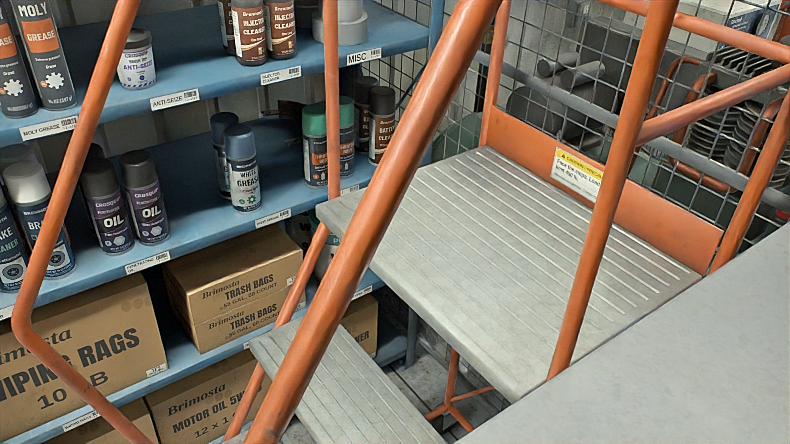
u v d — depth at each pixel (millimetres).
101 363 1380
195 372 1649
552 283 973
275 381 470
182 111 1679
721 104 669
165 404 1580
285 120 1807
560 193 1180
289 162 1619
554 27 2436
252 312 1583
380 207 422
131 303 1348
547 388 201
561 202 1160
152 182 1248
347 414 1062
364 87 1556
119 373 1424
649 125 607
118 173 1541
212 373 1649
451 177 1209
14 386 1279
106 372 1401
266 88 1803
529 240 1061
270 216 1435
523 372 826
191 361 1532
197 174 1553
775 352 218
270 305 1610
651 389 202
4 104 1022
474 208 1131
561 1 2384
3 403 1284
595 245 661
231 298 1518
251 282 1532
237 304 1540
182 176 1543
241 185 1379
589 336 884
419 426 1050
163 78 1194
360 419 1057
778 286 247
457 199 1153
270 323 1644
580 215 1128
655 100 1545
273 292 1596
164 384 1498
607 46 1875
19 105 1027
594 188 1126
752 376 209
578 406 196
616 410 195
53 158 1537
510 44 2332
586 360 211
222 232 1376
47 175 1521
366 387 1112
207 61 1270
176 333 1604
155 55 1283
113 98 1116
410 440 1028
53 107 1060
